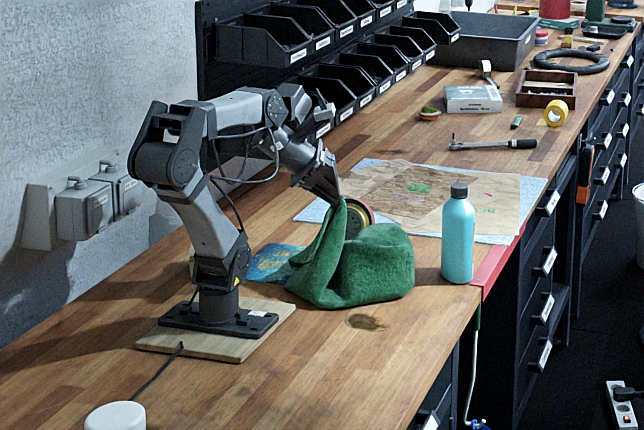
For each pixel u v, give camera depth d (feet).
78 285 6.732
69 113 6.175
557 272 11.168
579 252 11.655
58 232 6.076
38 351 5.642
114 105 6.610
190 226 5.597
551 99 10.427
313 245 6.463
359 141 9.182
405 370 5.562
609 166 13.701
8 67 5.397
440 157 8.867
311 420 5.100
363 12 8.864
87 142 6.491
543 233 9.178
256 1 7.958
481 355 8.448
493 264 6.841
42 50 5.612
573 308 11.823
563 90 10.809
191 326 5.808
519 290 8.291
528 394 9.167
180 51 7.109
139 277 6.495
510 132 9.636
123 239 7.130
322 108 6.156
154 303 6.181
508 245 7.137
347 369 5.550
